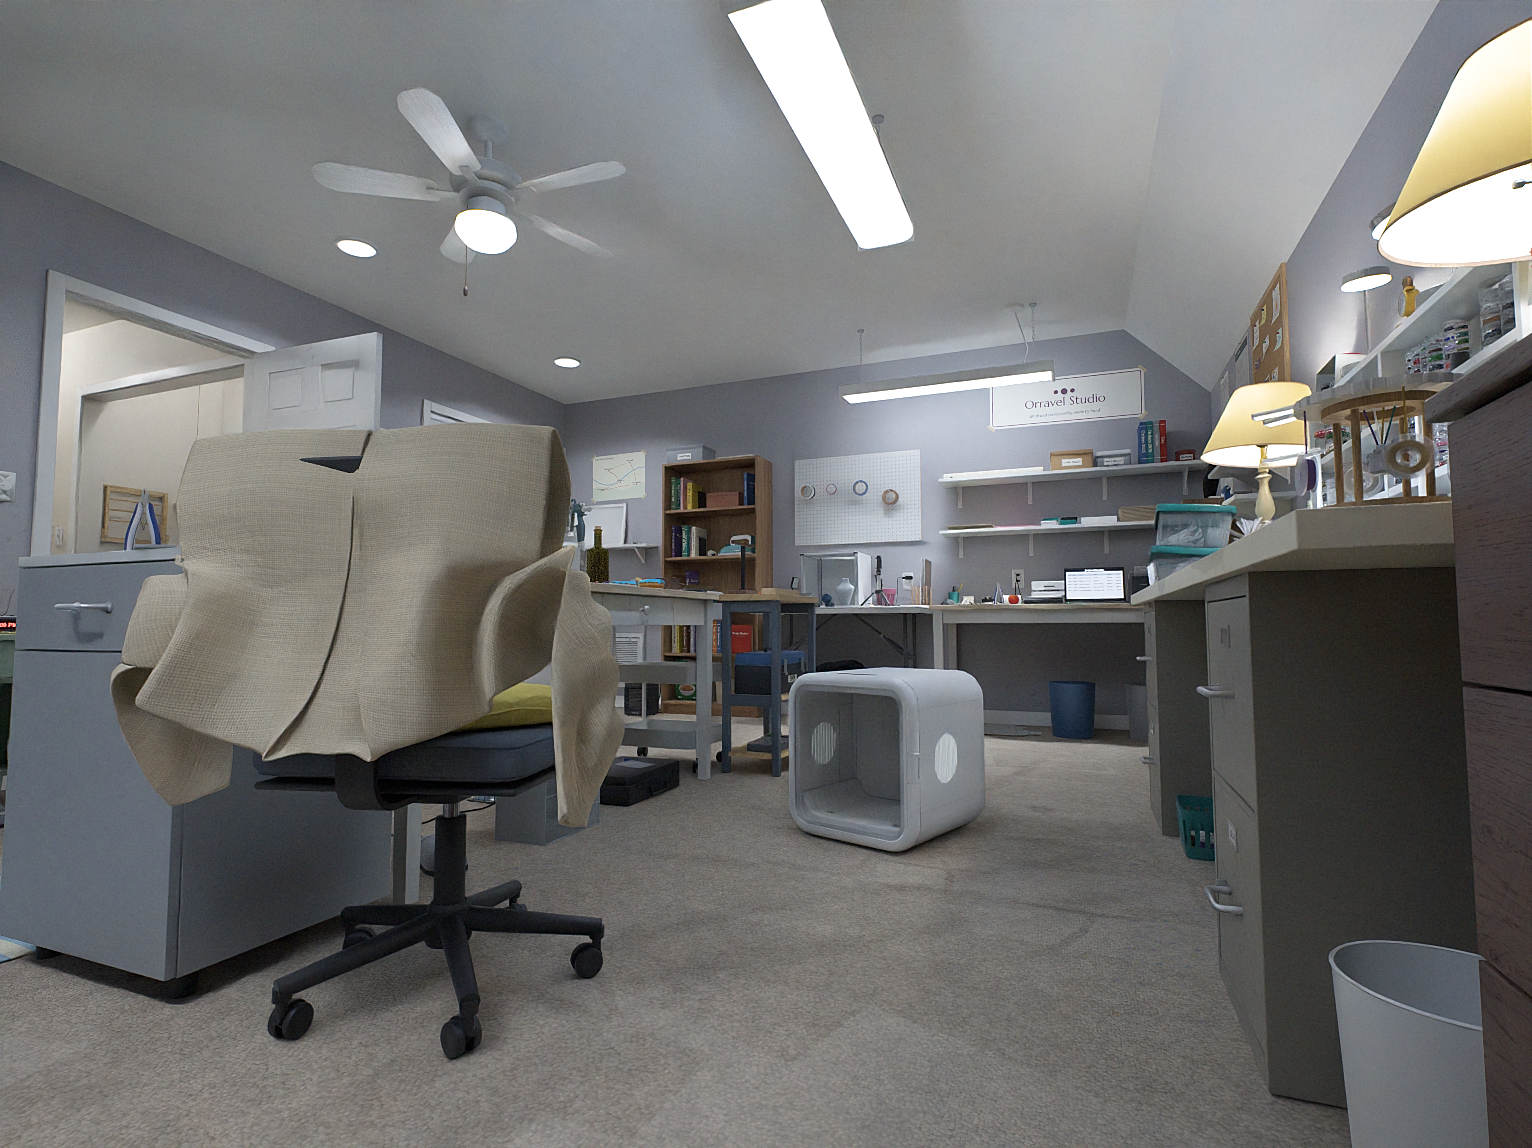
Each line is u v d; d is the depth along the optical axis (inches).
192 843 50.29
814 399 213.91
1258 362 129.57
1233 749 46.86
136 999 50.51
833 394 211.85
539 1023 47.37
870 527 204.71
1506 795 22.34
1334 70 79.47
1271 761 40.71
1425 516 27.97
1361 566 38.16
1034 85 101.09
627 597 102.59
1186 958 56.43
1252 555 36.71
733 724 190.12
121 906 50.67
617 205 129.80
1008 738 165.89
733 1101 39.58
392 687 40.58
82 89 101.54
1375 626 39.33
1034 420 191.14
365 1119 38.18
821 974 53.95
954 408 198.93
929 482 200.31
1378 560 34.59
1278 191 101.57
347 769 43.16
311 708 42.26
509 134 110.99
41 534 119.94
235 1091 40.50
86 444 181.71
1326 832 39.62
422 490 42.20
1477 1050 27.30
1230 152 102.28
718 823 95.13
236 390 212.13
